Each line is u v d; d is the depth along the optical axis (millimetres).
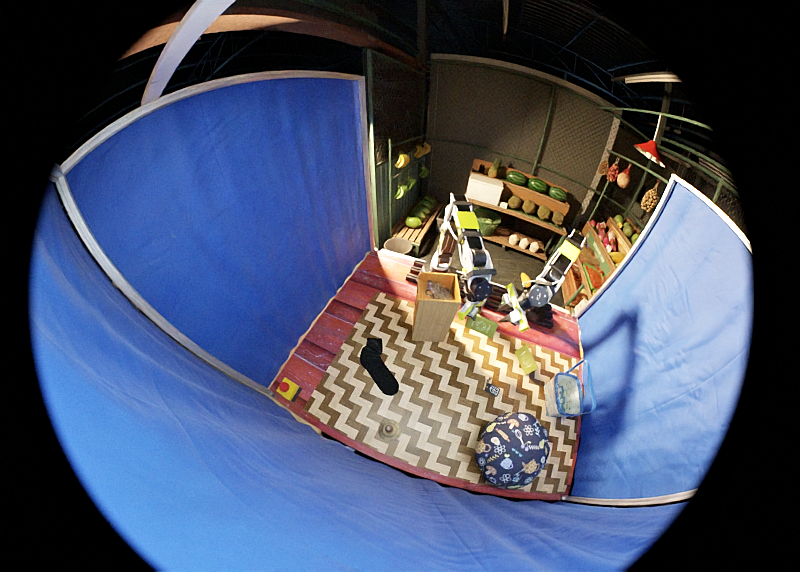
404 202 2532
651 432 188
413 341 859
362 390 726
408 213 2615
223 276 432
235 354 526
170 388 148
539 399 658
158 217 221
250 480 115
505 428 481
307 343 853
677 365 186
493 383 725
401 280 1088
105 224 108
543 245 2502
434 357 810
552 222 1985
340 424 641
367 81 968
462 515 215
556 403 543
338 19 482
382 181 1776
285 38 2190
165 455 57
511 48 2606
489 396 693
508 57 3302
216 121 235
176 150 192
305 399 696
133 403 63
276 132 395
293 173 525
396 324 913
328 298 992
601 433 413
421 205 2504
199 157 251
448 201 2892
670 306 265
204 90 153
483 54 3969
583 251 1704
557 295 2006
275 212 526
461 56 1251
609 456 306
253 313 573
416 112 1807
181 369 233
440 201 3041
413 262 1143
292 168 512
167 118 132
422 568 67
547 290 515
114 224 128
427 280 738
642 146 424
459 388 723
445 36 3162
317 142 542
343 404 689
